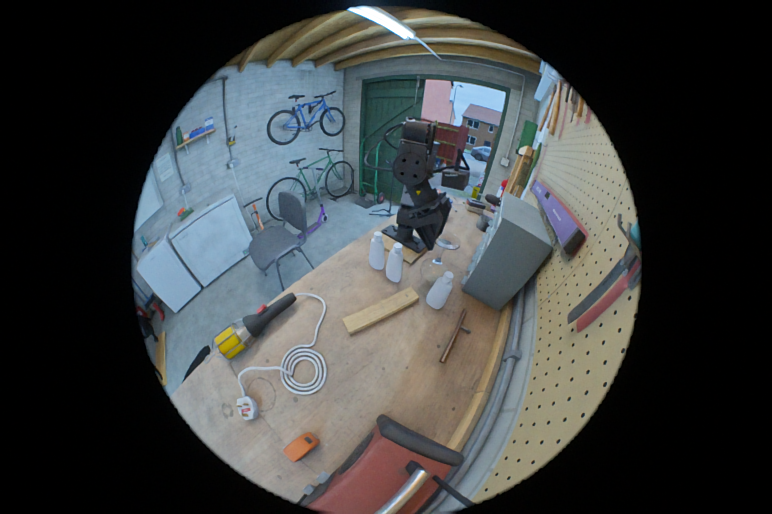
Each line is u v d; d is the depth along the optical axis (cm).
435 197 33.4
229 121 98.8
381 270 55.9
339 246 198.6
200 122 65.4
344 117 206.7
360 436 22.9
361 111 208.7
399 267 47.8
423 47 85.3
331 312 43.6
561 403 7.5
